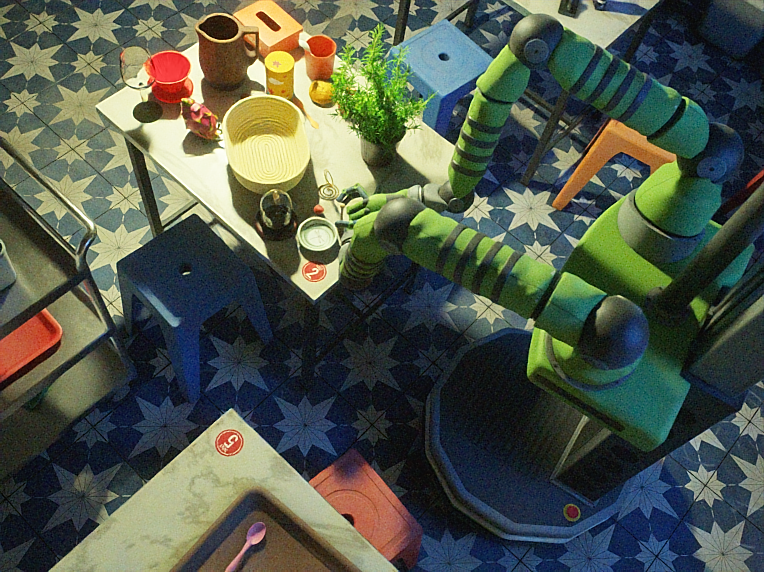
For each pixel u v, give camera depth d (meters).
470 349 2.294
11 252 1.722
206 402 2.394
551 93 3.202
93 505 2.209
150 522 1.504
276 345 2.514
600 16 2.367
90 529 2.177
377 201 1.646
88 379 2.234
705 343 1.437
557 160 3.029
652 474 2.441
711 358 1.377
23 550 2.131
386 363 2.526
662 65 3.359
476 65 2.610
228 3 3.248
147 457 2.292
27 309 1.637
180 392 2.401
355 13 3.303
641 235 1.539
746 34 3.312
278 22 2.105
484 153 1.546
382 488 1.876
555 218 2.890
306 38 2.184
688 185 1.464
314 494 1.566
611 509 2.106
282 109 1.968
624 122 1.448
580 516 2.086
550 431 2.194
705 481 2.450
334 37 3.220
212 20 1.954
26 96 2.893
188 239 2.157
